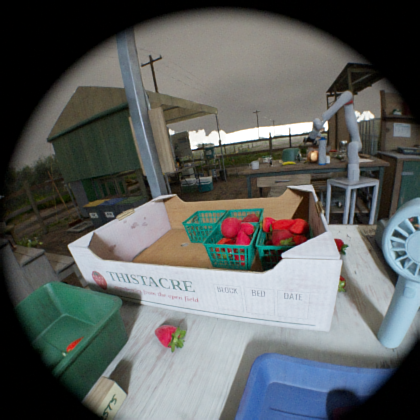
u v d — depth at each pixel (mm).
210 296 287
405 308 179
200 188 4894
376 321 248
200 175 6657
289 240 343
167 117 5722
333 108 1506
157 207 611
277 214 543
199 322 303
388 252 180
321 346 235
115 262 326
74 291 302
